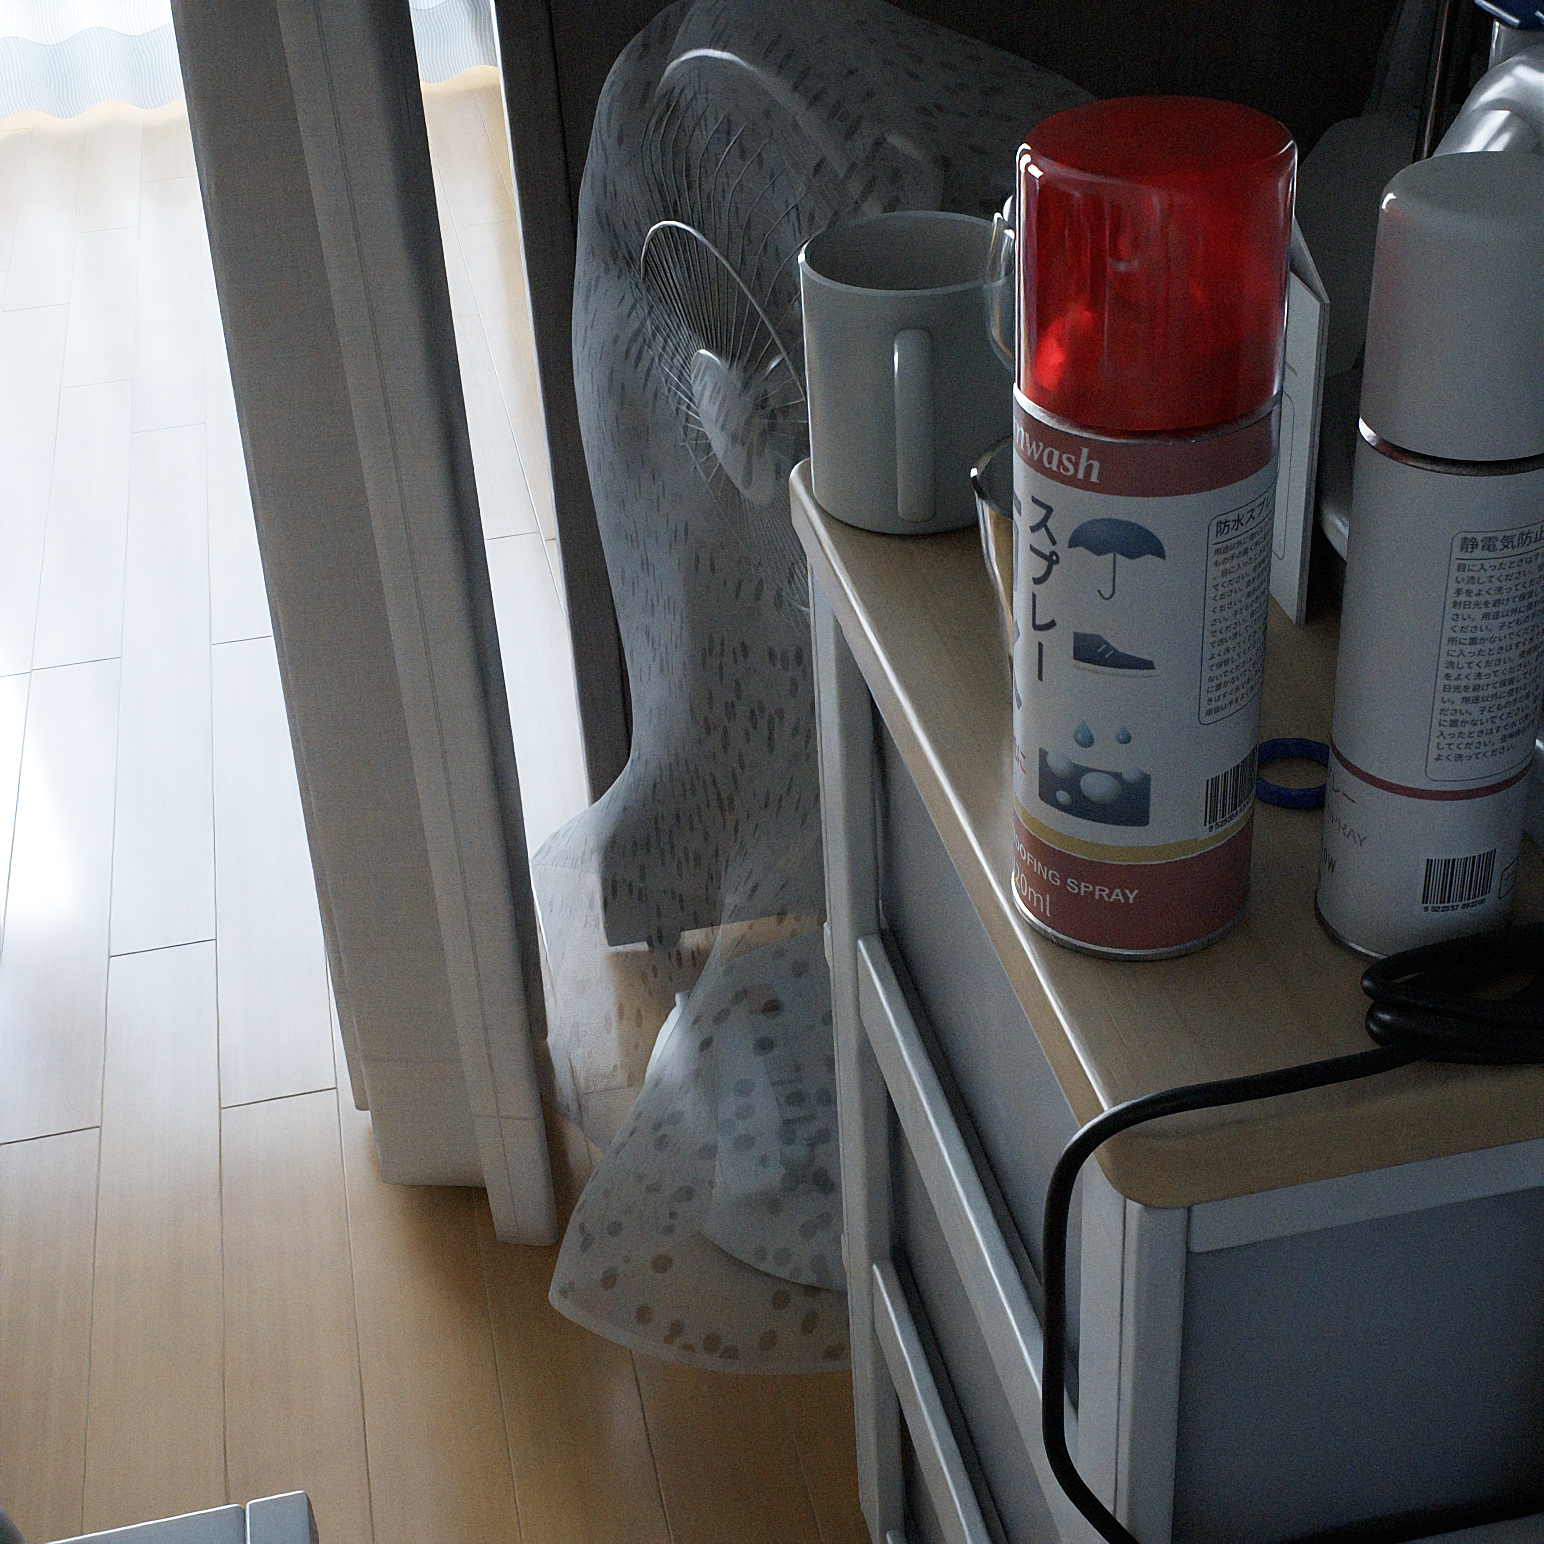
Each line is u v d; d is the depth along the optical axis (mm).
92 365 2567
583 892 1385
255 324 1139
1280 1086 573
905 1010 921
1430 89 1080
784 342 1097
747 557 1145
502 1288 1383
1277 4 1371
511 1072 1323
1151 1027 609
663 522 1222
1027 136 545
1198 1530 701
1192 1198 585
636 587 1294
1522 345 524
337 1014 1458
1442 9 1062
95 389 2512
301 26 1014
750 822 1224
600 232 1237
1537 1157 611
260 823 1805
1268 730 723
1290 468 757
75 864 1773
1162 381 539
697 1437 1282
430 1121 1412
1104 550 566
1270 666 754
